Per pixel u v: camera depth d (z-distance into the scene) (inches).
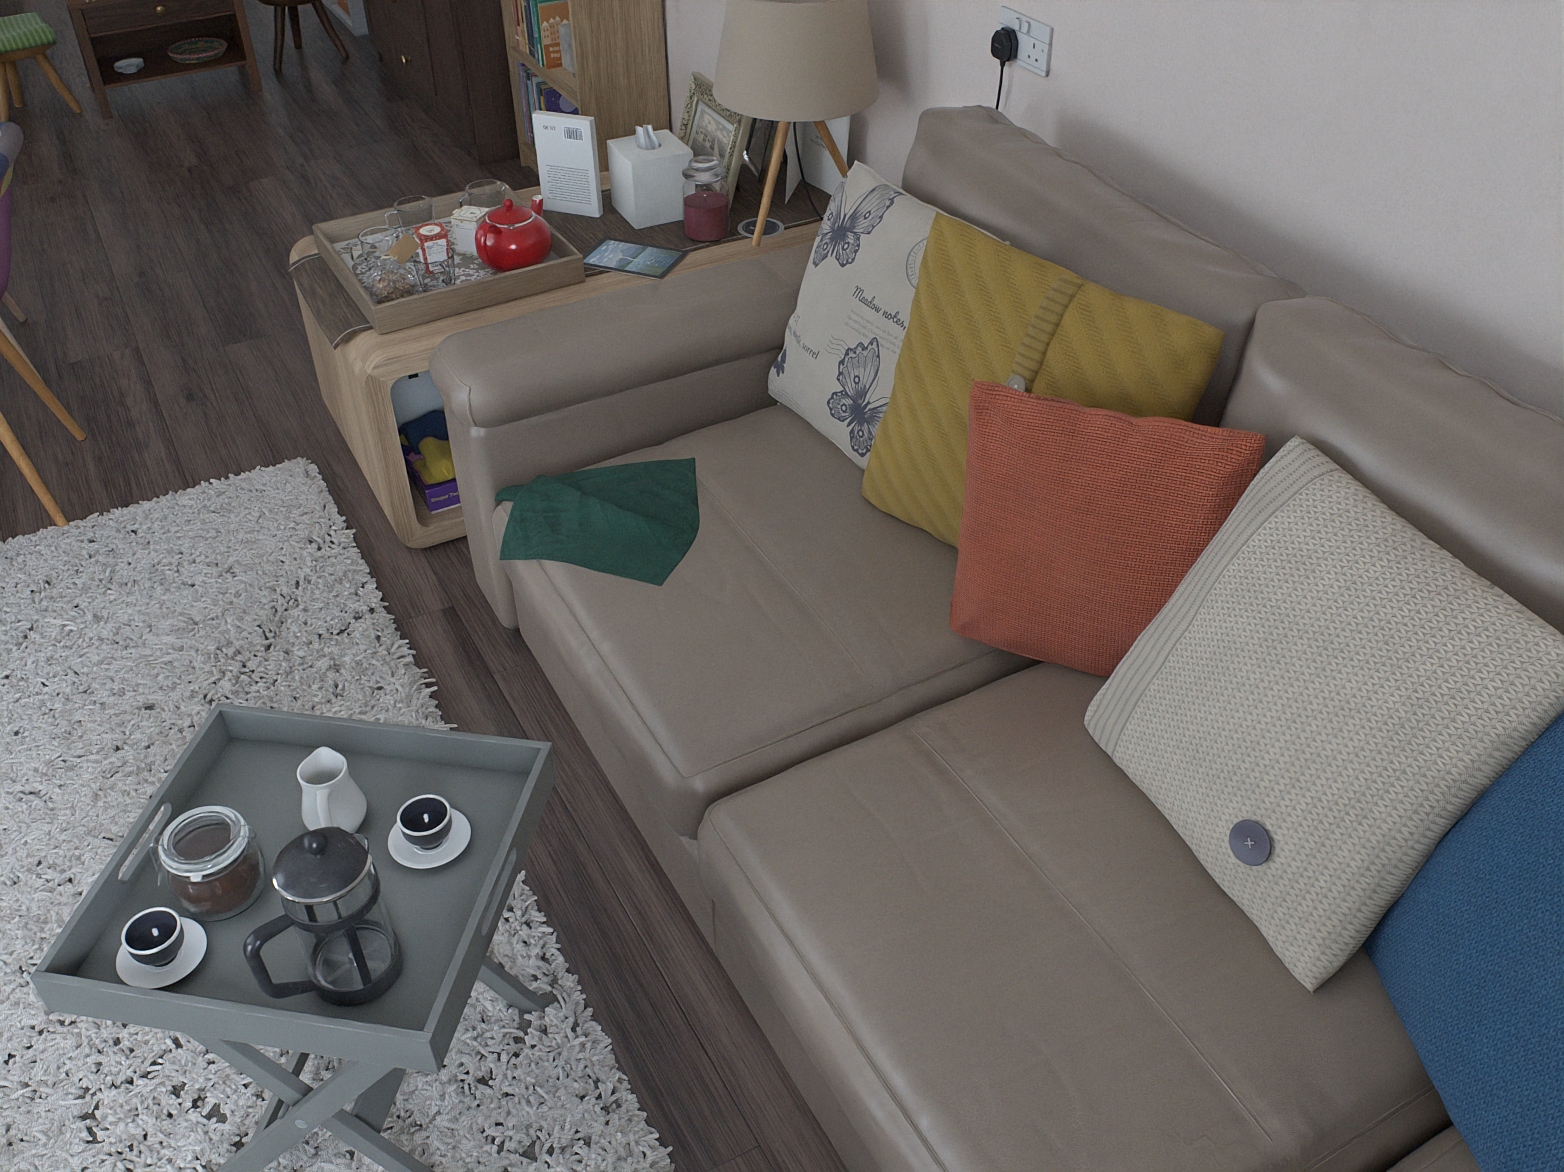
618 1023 78.46
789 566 82.85
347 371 106.93
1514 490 59.20
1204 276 73.77
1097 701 70.49
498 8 164.72
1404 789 55.62
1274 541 62.14
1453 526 60.20
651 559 83.80
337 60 206.73
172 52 195.07
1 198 102.67
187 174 173.60
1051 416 69.85
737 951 74.33
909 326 80.69
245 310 145.08
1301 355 68.33
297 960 60.64
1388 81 71.82
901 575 82.00
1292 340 68.97
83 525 114.67
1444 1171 53.54
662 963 81.61
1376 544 59.09
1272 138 80.00
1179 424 68.17
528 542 87.07
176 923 60.43
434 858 64.55
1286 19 76.39
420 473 112.48
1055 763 69.87
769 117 106.73
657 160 115.20
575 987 79.53
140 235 159.78
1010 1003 59.58
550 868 87.18
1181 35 83.75
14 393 132.49
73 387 133.24
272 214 163.80
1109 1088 56.44
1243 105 81.16
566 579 83.56
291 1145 66.09
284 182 171.17
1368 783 56.39
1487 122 67.50
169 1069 75.17
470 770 69.49
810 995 62.07
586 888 85.94
